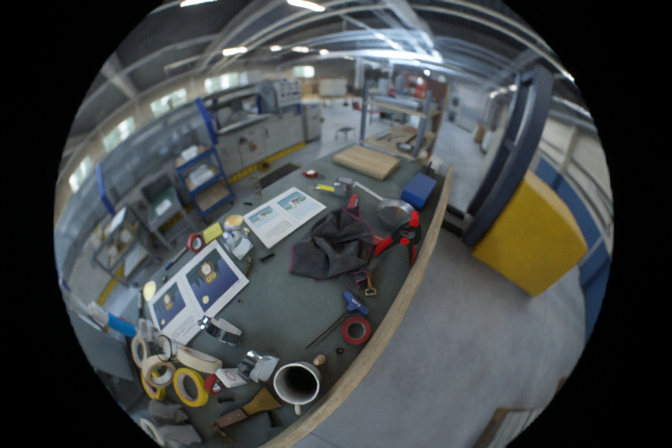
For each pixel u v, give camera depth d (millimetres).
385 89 3710
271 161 2852
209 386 166
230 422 134
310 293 400
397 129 1477
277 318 351
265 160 2733
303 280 424
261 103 3013
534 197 652
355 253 446
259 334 319
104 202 650
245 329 323
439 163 2146
